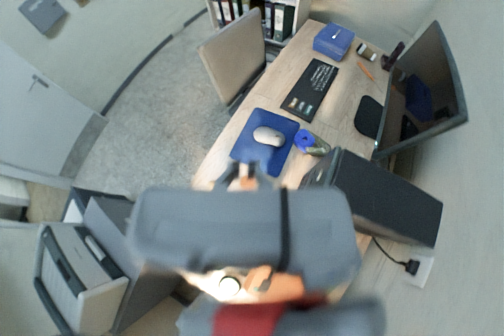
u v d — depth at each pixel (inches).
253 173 7.06
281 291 13.46
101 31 39.96
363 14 31.41
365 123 22.61
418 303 7.98
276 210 5.22
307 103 23.83
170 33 72.81
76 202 28.11
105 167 55.11
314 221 4.99
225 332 1.98
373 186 9.65
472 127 9.41
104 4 33.28
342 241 4.47
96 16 33.87
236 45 26.66
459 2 8.73
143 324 22.99
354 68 26.70
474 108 9.23
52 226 14.02
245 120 24.19
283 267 3.87
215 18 45.80
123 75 62.63
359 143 22.42
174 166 53.56
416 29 25.14
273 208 5.27
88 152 57.16
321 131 23.18
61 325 7.46
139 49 62.49
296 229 4.88
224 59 26.47
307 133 21.82
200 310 3.03
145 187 51.92
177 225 4.60
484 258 4.39
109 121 61.79
